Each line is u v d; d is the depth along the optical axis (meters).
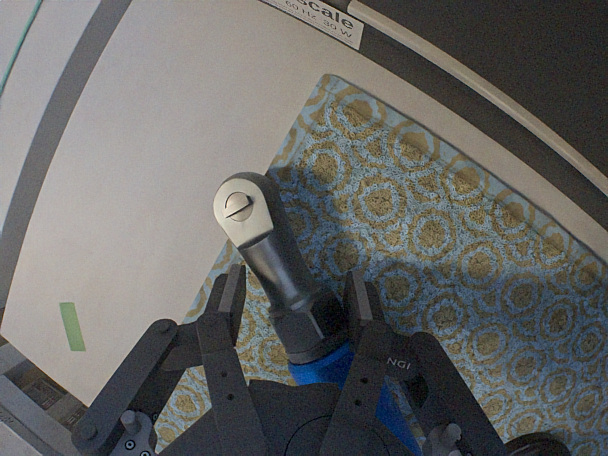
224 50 0.184
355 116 0.180
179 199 0.197
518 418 0.196
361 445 0.084
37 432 0.324
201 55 0.186
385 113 0.179
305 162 0.185
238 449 0.081
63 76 0.195
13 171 0.203
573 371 0.189
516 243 0.182
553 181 0.165
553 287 0.184
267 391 0.107
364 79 0.181
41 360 0.221
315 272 0.192
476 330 0.190
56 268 0.209
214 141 0.191
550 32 0.075
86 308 0.211
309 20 0.162
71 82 0.205
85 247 0.206
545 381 0.191
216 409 0.093
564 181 0.155
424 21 0.109
